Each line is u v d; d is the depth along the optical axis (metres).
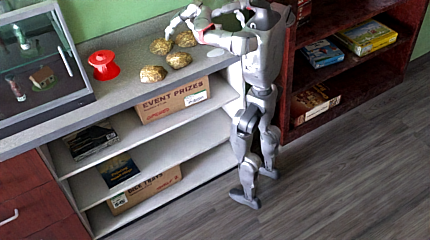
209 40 1.464
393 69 2.802
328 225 2.061
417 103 2.675
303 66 2.371
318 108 2.470
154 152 2.043
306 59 2.411
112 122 1.856
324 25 2.096
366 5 2.217
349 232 2.024
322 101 2.485
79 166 1.672
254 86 1.689
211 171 2.227
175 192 2.140
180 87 1.791
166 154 2.027
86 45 1.733
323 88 2.575
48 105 1.450
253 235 2.049
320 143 2.475
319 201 2.170
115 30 1.778
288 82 2.108
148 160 2.006
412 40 2.558
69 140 1.733
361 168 2.313
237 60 1.730
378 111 2.645
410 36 2.525
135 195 2.046
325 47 2.406
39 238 1.736
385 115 2.613
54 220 1.719
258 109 1.723
